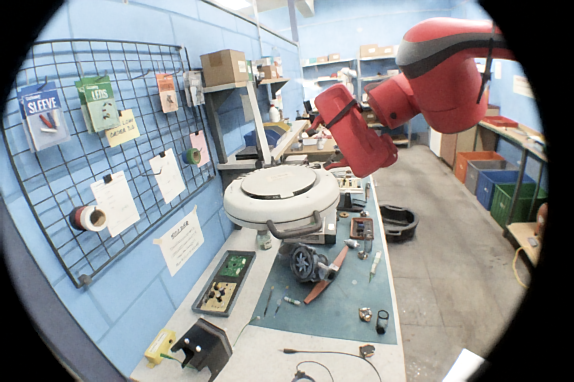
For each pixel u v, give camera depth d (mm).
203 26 960
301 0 3233
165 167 727
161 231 743
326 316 679
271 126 1343
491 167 2555
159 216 737
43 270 412
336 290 761
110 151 577
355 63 4463
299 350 598
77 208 449
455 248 1842
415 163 3603
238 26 1283
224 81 890
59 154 455
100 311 529
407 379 1059
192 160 783
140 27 648
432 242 1964
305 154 1974
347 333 618
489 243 1803
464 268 1636
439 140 3529
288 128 1435
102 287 539
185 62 856
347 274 816
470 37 236
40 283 408
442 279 1594
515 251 1642
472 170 2504
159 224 736
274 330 663
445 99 310
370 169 445
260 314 718
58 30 420
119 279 588
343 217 1140
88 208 437
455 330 1232
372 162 443
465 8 2981
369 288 746
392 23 3988
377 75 4033
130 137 603
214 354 543
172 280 782
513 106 2306
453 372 524
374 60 4345
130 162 636
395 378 488
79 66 486
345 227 1069
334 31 4323
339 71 4465
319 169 462
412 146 4367
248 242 1073
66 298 451
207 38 992
